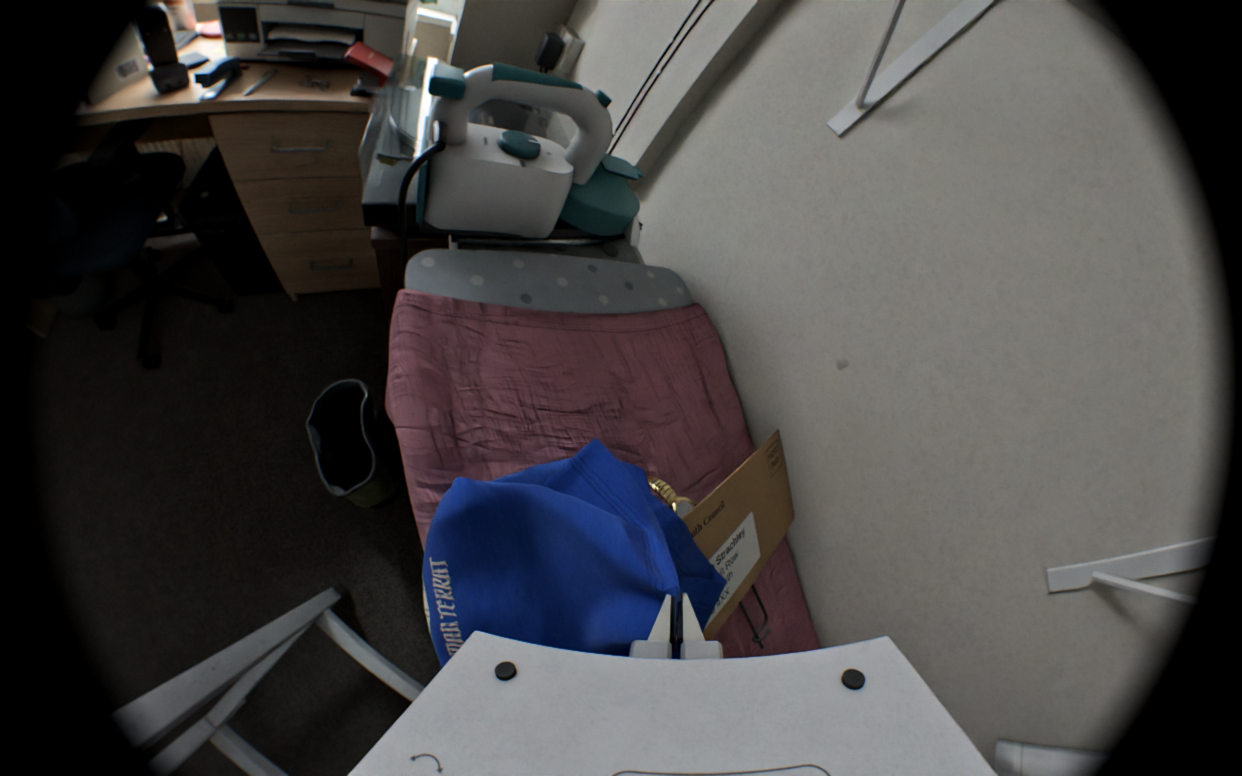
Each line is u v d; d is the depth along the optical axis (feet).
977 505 0.543
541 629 0.456
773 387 1.094
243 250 1.743
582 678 0.203
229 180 1.344
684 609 0.347
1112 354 0.262
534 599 0.474
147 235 0.864
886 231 0.685
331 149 1.448
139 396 1.221
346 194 1.832
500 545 0.478
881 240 0.703
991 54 0.293
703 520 0.655
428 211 0.713
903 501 0.726
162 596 0.900
